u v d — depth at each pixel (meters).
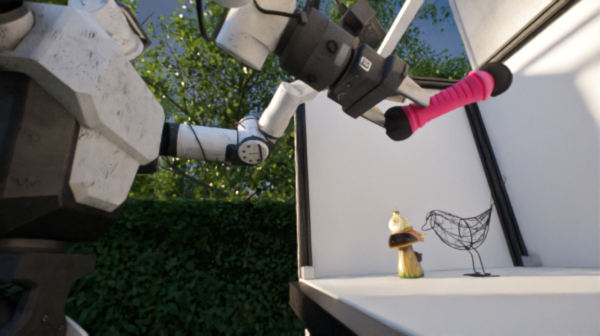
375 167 0.776
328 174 0.743
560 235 0.642
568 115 0.631
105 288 2.016
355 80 0.344
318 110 0.819
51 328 0.319
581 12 0.610
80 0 0.426
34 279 0.292
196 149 0.643
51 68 0.292
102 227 0.398
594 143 0.580
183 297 2.098
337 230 0.687
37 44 0.292
